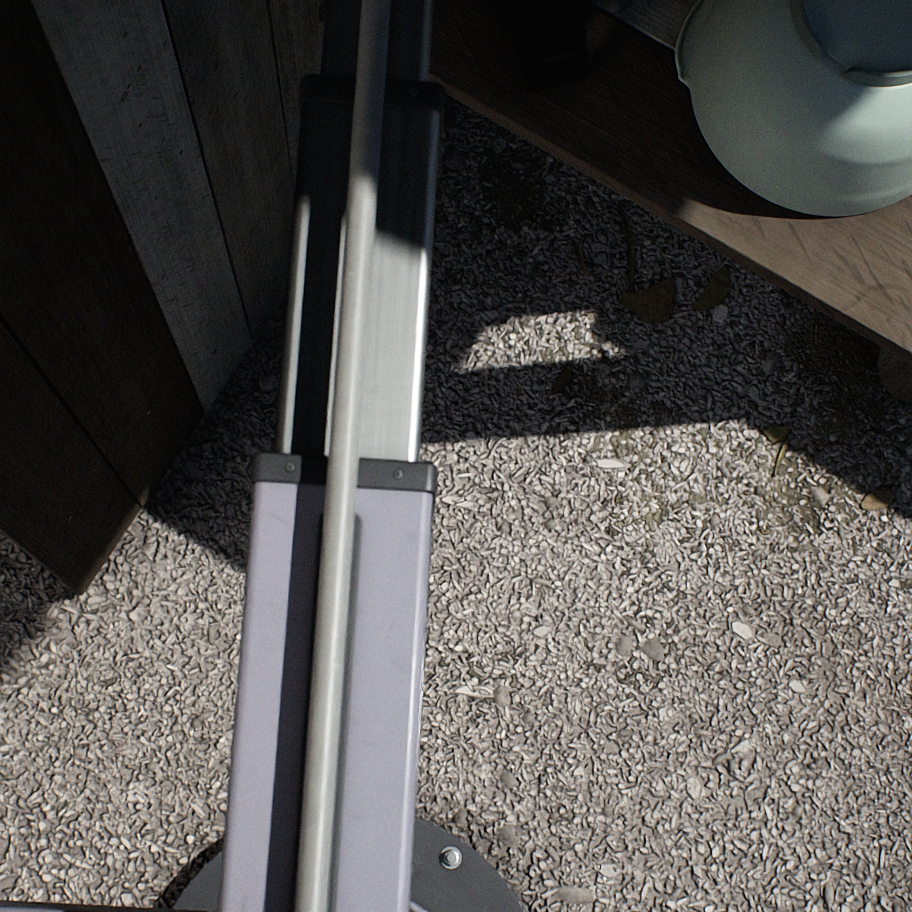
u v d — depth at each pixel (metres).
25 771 2.001
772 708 2.043
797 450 2.116
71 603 2.047
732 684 2.048
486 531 2.082
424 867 1.944
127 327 1.604
